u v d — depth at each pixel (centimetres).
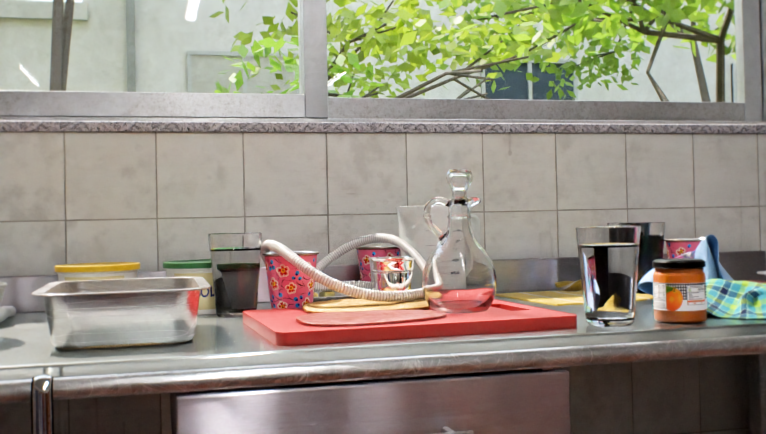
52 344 106.9
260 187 160.3
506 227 171.5
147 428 154.7
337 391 98.6
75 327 100.7
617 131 177.0
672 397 179.4
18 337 114.4
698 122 191.7
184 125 156.7
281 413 97.1
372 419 99.5
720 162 183.1
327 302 128.0
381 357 100.1
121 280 124.6
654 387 178.4
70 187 152.5
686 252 156.2
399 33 657.0
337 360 98.9
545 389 104.6
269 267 131.9
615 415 176.2
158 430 155.1
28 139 151.0
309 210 162.4
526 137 172.9
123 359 93.7
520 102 186.7
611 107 191.8
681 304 113.1
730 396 182.6
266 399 96.7
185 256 156.9
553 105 188.5
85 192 153.1
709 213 182.3
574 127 174.7
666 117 194.9
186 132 157.3
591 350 100.4
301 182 162.1
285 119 170.2
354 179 164.5
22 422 149.9
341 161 164.0
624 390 176.8
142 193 155.3
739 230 183.9
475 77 571.3
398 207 166.4
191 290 102.7
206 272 137.5
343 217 163.9
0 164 149.9
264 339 107.1
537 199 173.2
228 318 131.8
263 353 97.0
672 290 113.6
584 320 119.3
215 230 158.2
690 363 180.5
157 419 155.1
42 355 97.8
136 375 88.7
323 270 159.6
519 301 148.2
